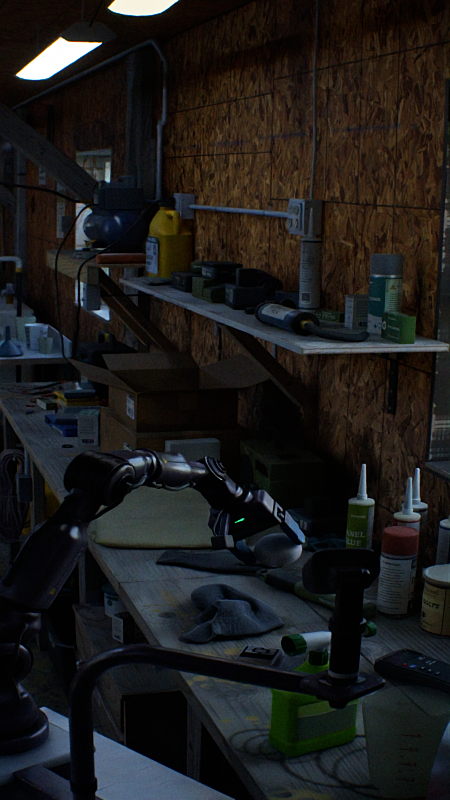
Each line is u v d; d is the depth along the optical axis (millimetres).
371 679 1132
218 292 3004
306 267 2818
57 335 6070
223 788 2585
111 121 5289
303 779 1555
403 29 2405
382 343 2309
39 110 7413
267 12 3204
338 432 2914
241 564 2435
